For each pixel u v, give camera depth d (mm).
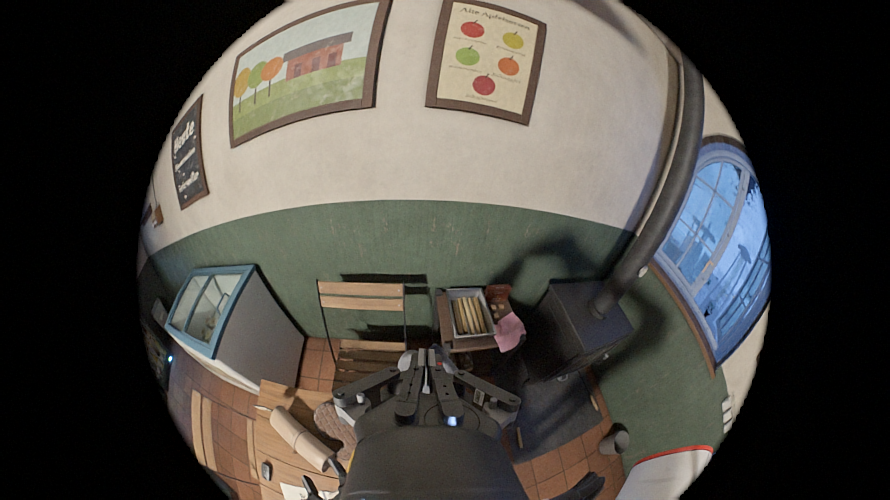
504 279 1135
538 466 796
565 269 1173
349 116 447
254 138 344
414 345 1438
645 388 772
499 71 393
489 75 405
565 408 1124
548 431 995
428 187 695
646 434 571
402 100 452
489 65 376
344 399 90
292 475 211
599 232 984
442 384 118
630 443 671
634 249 629
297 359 1057
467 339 892
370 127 495
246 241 623
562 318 914
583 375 1335
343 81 338
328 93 351
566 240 991
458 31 272
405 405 89
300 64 220
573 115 514
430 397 110
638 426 685
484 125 552
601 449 780
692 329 491
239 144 309
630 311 1065
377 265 913
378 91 411
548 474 734
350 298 761
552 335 981
